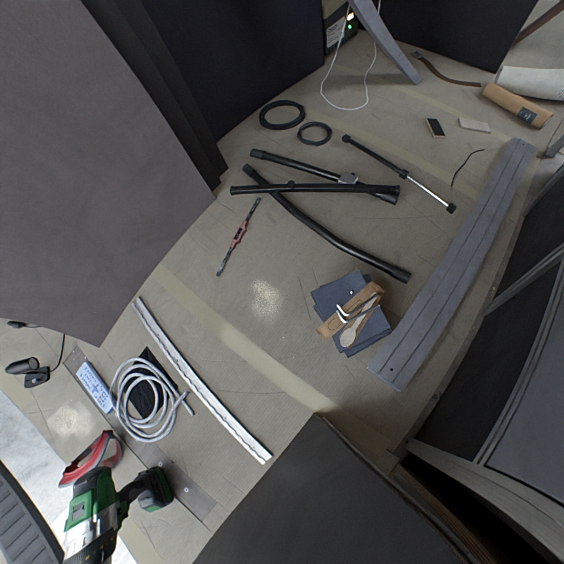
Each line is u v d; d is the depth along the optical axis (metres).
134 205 0.693
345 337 0.658
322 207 0.893
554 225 0.536
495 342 0.558
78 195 0.554
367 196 0.899
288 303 0.801
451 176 0.916
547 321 0.359
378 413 0.698
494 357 0.515
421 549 0.207
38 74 0.451
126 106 0.543
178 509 0.627
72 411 0.722
